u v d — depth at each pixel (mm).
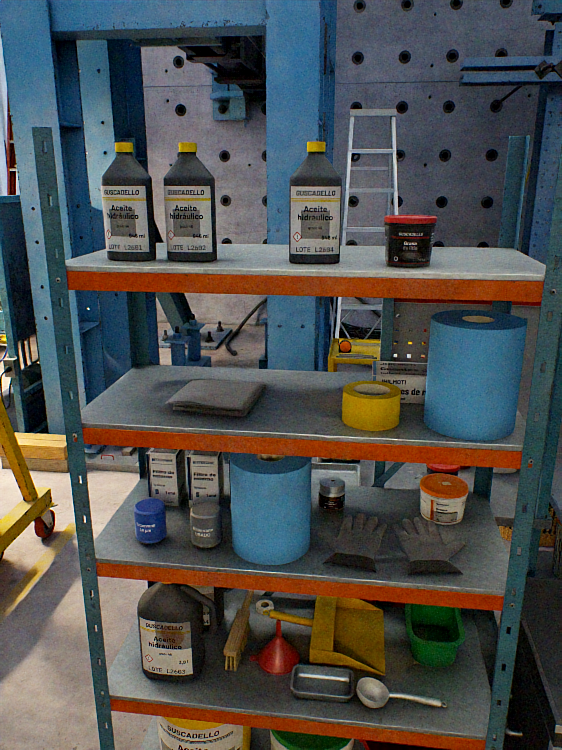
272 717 1548
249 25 3396
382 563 1457
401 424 1365
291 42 3357
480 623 2353
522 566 1332
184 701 1578
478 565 1450
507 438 1293
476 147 6959
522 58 4984
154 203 7616
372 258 1374
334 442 1308
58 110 3638
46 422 4562
